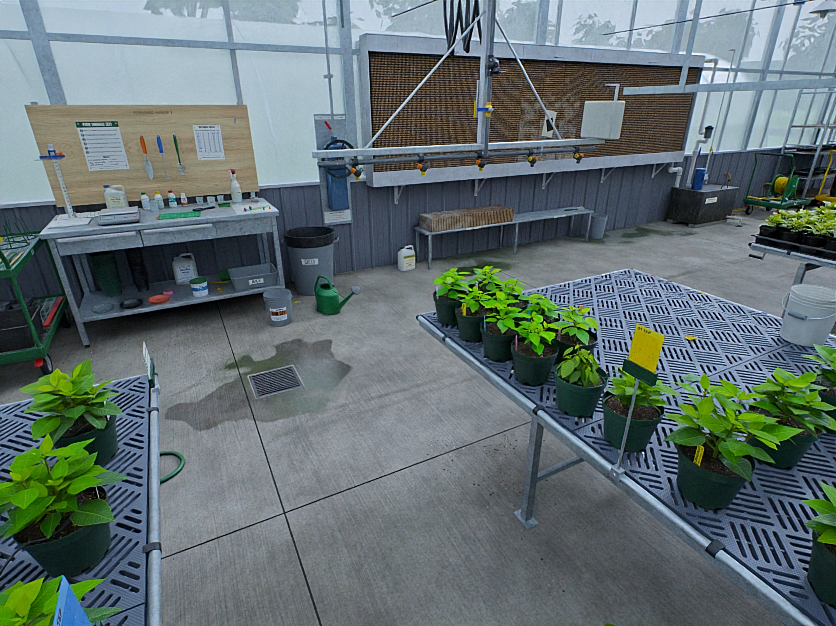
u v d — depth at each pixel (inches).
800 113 319.77
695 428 45.16
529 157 104.74
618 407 52.59
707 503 44.35
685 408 42.97
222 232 145.78
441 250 221.46
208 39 151.30
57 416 47.28
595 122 111.86
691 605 66.87
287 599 67.93
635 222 278.98
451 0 106.26
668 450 52.55
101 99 144.30
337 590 69.15
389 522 80.41
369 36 164.48
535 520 80.46
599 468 51.80
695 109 269.86
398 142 184.82
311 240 166.62
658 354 42.19
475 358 72.14
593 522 80.23
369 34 164.27
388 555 74.50
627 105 233.36
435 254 221.20
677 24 239.60
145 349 63.50
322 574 71.53
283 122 170.63
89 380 49.62
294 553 74.92
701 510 44.75
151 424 57.46
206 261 174.59
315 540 77.15
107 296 151.14
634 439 51.01
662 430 56.66
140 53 144.63
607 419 52.38
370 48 166.09
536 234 246.32
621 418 50.22
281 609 66.59
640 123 241.96
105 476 39.37
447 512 82.34
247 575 71.45
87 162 144.54
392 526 79.64
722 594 68.36
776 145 320.39
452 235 221.76
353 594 68.57
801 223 122.34
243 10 152.83
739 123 293.14
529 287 184.71
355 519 81.03
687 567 72.36
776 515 44.51
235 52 155.34
